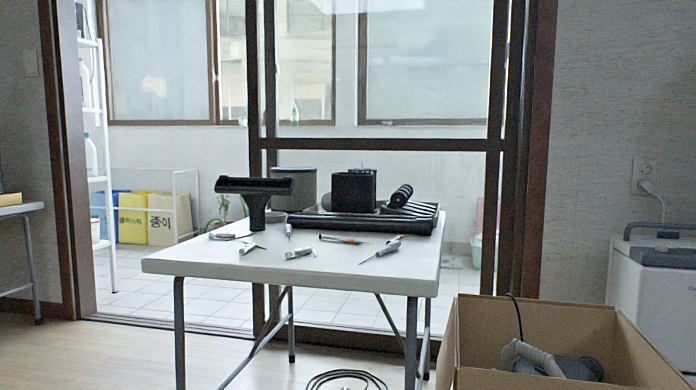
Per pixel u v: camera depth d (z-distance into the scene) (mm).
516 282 1623
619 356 1086
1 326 2038
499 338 1200
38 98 1998
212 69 3661
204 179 3724
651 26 1414
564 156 1522
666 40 1410
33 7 1942
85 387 1546
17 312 2181
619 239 1331
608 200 1508
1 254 2166
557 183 1538
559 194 1541
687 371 1178
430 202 1525
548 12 1471
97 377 1611
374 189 1474
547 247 1573
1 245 2158
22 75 2002
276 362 1725
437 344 1743
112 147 3894
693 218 1455
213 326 2025
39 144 2029
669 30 1404
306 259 925
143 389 1536
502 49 1551
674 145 1441
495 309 1192
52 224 2070
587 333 1146
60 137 2001
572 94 1492
